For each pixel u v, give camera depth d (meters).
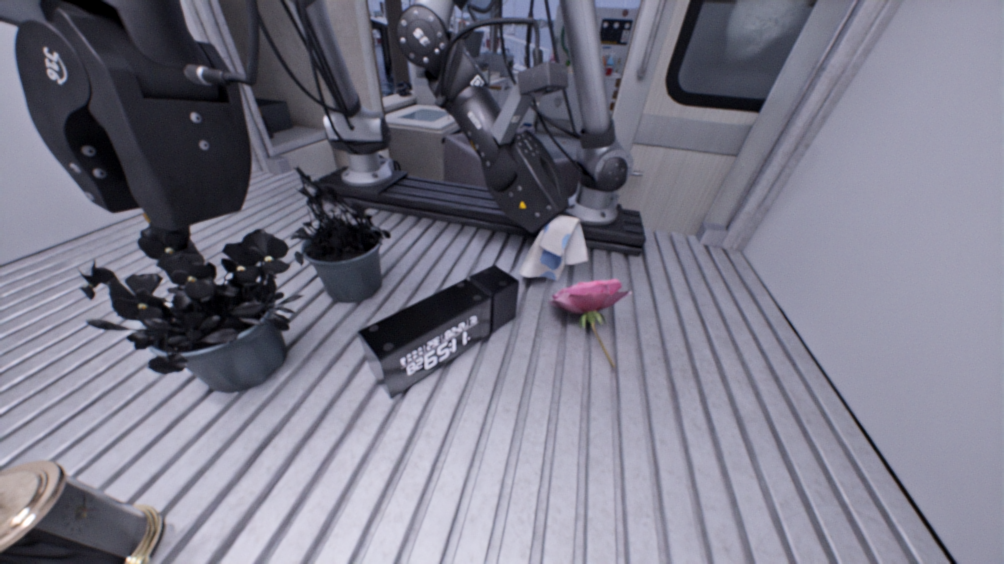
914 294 0.310
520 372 0.366
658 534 0.260
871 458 0.306
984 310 0.258
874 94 0.398
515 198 0.432
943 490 0.260
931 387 0.282
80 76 0.174
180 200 0.221
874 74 0.404
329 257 0.373
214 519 0.244
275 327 0.308
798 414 0.343
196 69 0.208
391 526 0.246
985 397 0.247
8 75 0.444
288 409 0.317
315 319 0.420
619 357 0.391
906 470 0.288
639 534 0.250
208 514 0.253
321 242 0.402
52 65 0.174
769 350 0.412
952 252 0.287
